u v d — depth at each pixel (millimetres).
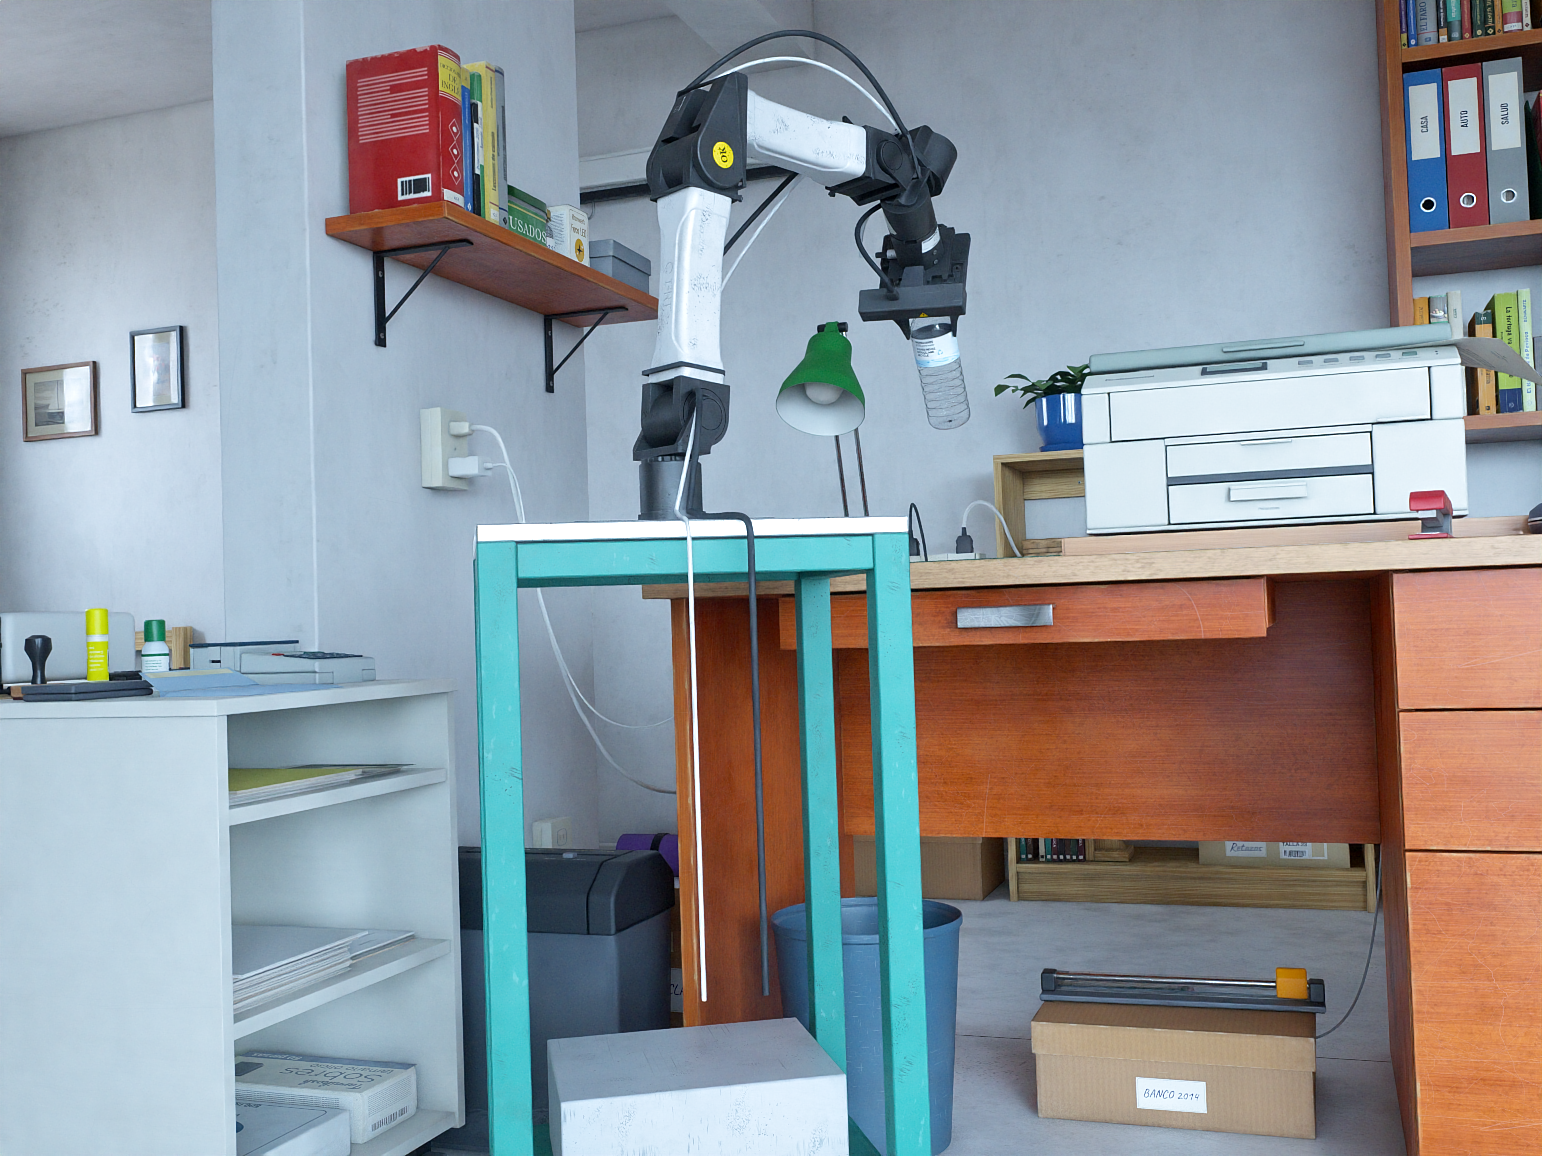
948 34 3916
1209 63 3692
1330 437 1836
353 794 1675
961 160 3898
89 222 4875
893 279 1804
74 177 4899
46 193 4938
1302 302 3608
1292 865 3356
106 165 4855
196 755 1473
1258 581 1654
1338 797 2225
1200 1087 1942
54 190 4927
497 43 2485
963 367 3887
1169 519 1920
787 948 1899
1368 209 3562
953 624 1769
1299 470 1851
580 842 2641
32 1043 1536
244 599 2011
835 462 4000
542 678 2537
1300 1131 1901
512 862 1291
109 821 1508
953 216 3903
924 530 3914
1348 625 2225
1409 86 3235
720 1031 1571
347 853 1900
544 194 2617
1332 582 2233
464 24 2388
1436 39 3222
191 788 1474
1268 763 2259
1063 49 3814
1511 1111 1551
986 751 2405
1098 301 3773
